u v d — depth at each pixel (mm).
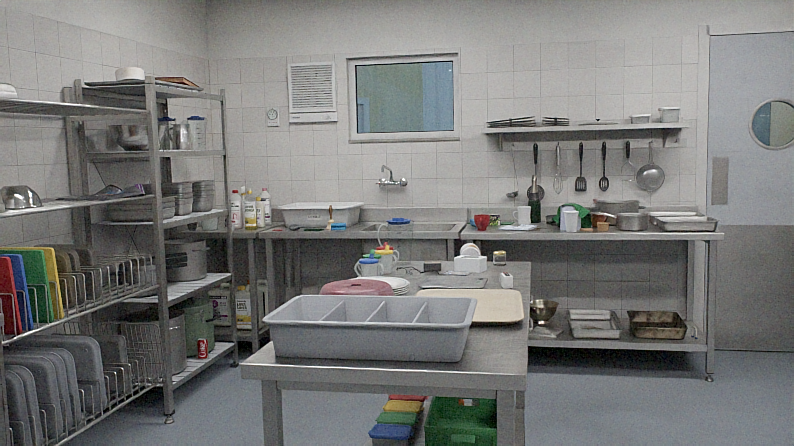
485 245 4968
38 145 3431
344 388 1744
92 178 3847
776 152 4544
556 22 4717
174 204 3978
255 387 4220
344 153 5092
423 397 3147
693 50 4574
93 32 3860
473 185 4939
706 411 3680
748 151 4576
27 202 2812
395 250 4503
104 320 3951
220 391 4164
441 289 2511
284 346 1786
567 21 4703
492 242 4956
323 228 4725
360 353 1754
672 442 3311
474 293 2483
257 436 3494
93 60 3859
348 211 4723
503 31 4789
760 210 4600
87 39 3808
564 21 4707
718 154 4612
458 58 4867
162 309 3624
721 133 4595
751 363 4453
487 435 2675
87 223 3787
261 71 5145
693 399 3856
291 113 5136
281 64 5111
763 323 4669
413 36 4908
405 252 4492
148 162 4404
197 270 4338
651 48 4622
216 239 5337
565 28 4710
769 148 4547
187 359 4275
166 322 3652
